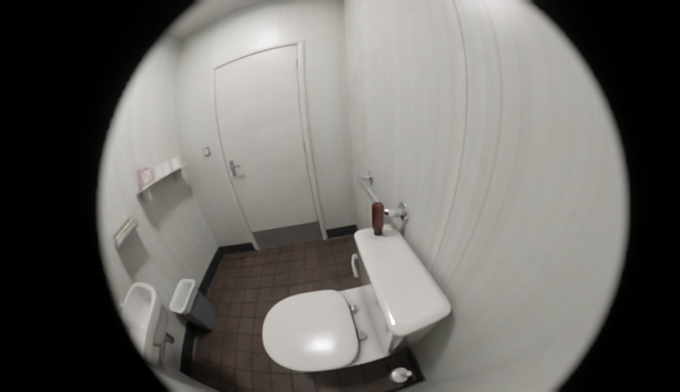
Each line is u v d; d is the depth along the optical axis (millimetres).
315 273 1374
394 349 414
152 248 436
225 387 294
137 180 301
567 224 90
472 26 110
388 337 353
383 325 388
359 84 796
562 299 75
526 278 156
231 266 1360
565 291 75
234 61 664
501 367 135
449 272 371
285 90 982
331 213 1663
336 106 1171
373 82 604
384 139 644
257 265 1421
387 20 313
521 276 167
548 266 117
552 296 97
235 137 1025
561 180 95
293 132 1182
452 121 277
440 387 256
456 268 343
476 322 261
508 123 158
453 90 241
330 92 1096
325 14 658
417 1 158
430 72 278
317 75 990
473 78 183
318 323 587
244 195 1294
